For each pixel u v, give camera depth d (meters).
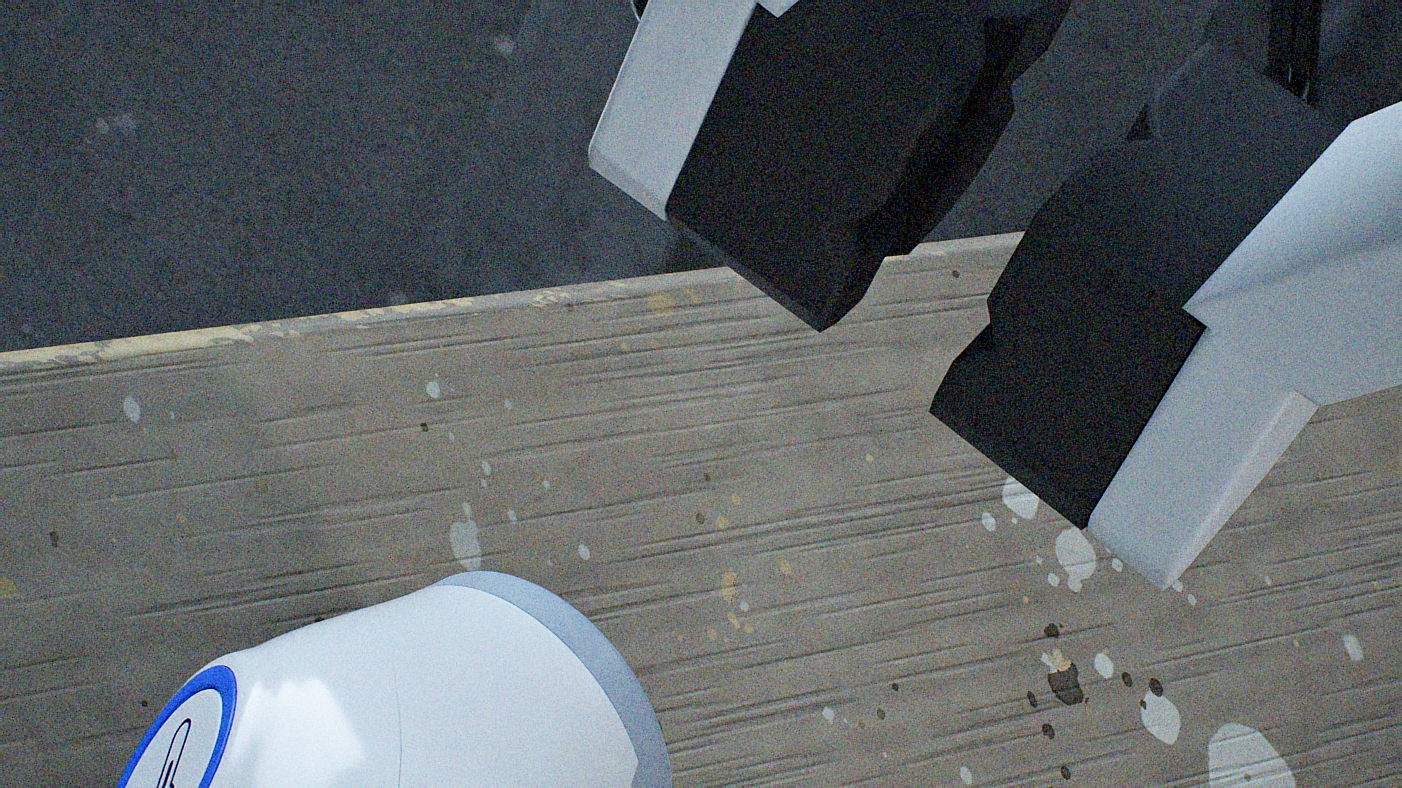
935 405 0.185
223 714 0.276
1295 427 0.188
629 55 0.183
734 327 0.356
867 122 0.177
